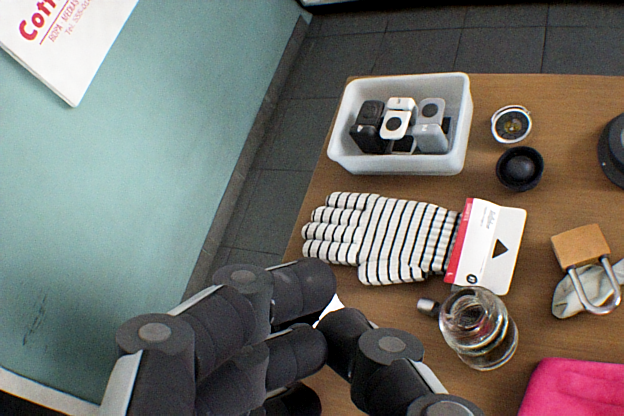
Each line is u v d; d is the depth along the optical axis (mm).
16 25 1288
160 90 1779
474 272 581
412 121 703
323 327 187
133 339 129
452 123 691
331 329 184
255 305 155
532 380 504
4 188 1370
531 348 538
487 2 2015
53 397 1510
